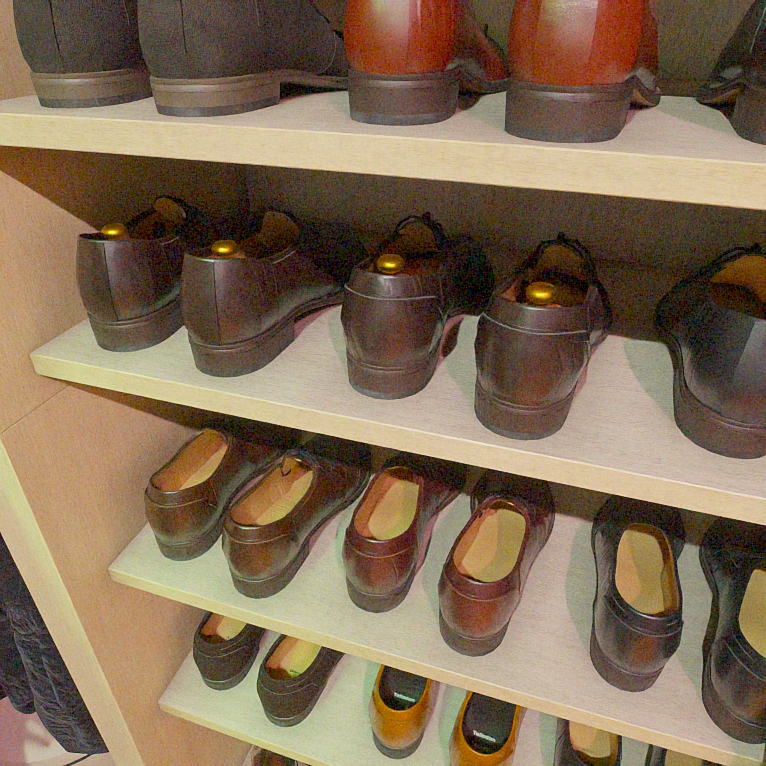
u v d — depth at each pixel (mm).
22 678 841
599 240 723
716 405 400
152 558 697
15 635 742
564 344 390
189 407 791
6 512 580
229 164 780
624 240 714
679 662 589
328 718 820
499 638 593
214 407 491
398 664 601
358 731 806
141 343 533
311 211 821
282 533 623
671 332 525
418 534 636
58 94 417
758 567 674
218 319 466
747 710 500
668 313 526
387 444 453
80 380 526
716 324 397
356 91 363
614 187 312
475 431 437
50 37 395
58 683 776
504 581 555
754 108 327
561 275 640
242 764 1186
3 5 449
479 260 620
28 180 499
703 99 450
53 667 761
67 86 414
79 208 556
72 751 940
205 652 814
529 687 567
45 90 418
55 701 826
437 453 443
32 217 509
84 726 845
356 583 617
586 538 726
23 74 476
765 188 291
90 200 567
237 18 371
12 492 556
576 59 297
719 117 404
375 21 333
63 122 395
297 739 796
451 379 497
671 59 607
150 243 512
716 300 600
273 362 518
